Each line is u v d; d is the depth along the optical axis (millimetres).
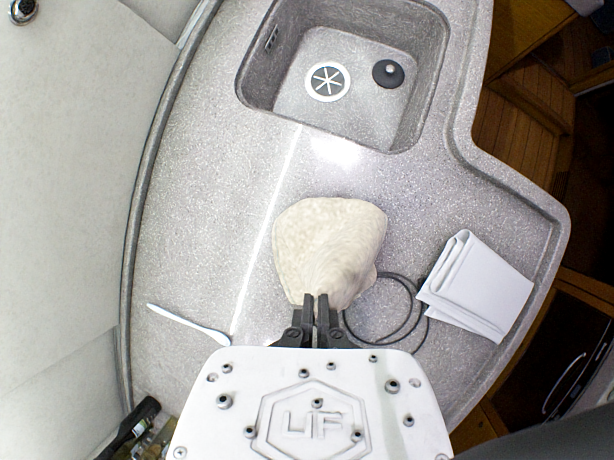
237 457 50
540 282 314
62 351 267
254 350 99
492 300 306
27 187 172
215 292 417
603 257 557
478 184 335
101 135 273
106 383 430
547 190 1089
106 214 339
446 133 330
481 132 1121
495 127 1102
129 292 439
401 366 89
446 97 324
